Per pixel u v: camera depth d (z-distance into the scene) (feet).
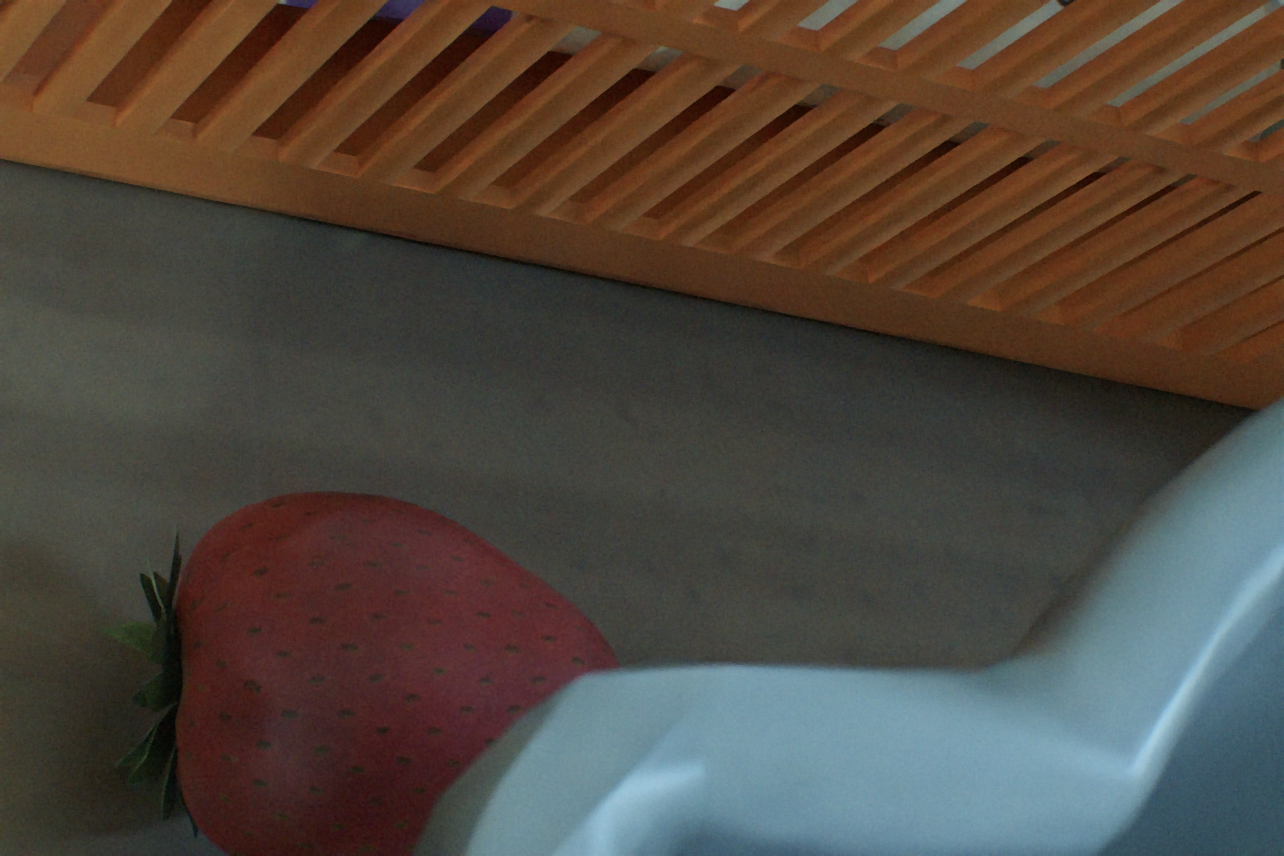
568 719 0.332
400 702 0.608
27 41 0.646
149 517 0.690
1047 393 0.835
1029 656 0.366
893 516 0.791
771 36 0.645
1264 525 0.391
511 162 0.705
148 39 0.731
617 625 0.737
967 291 0.776
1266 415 0.402
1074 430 0.834
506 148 0.698
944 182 0.714
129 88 0.722
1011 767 0.356
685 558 0.755
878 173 0.710
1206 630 0.379
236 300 0.727
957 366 0.824
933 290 0.781
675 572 0.751
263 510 0.634
